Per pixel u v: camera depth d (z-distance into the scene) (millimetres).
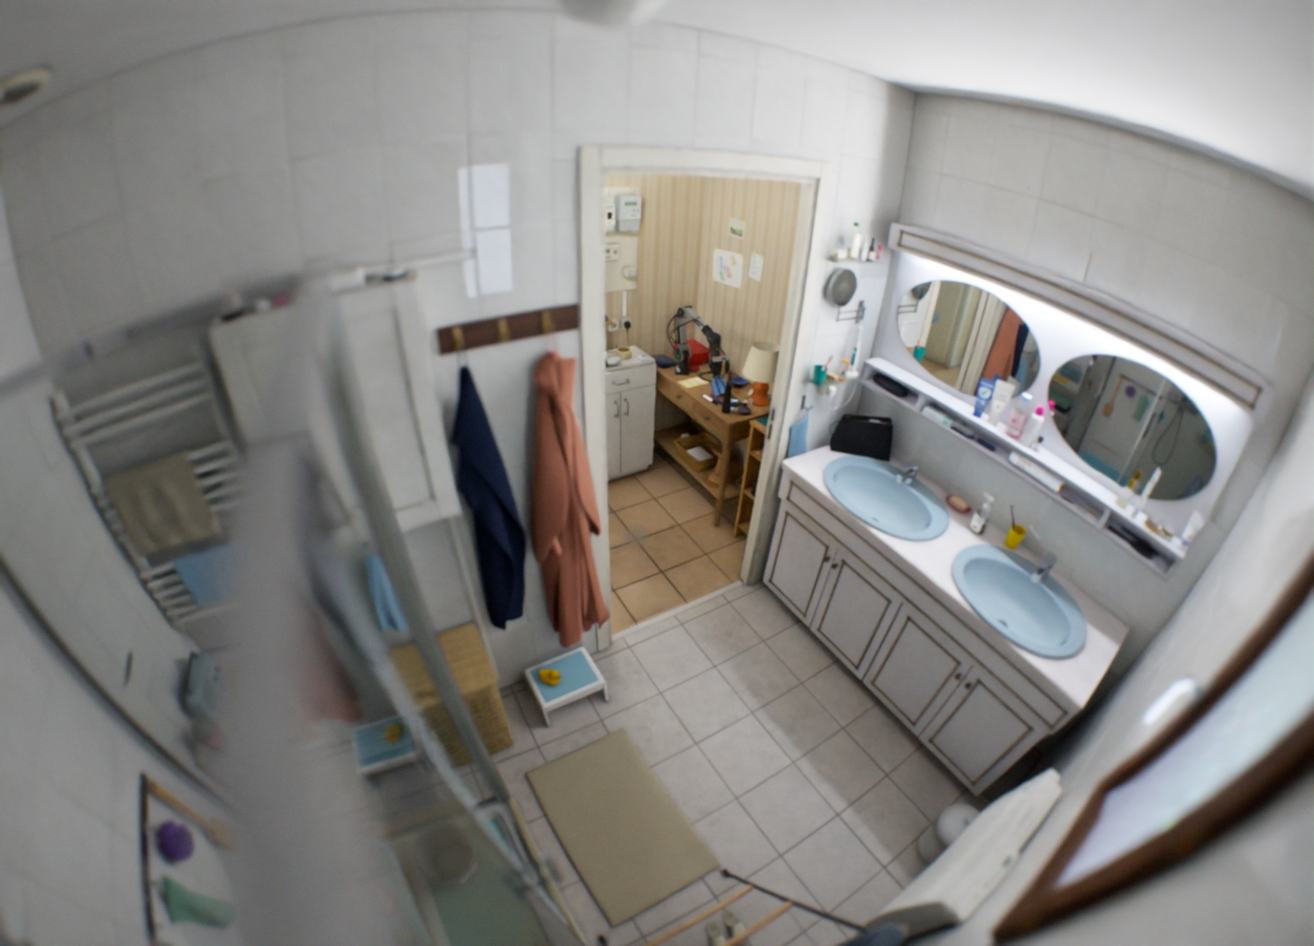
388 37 856
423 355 1218
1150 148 1005
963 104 1529
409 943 106
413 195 1106
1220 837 241
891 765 1948
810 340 2105
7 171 434
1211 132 657
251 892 82
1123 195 1157
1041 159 1364
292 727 127
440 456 1385
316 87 837
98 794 546
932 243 1778
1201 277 1013
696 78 1286
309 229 1009
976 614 1583
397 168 1049
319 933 80
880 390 2234
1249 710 358
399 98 957
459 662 1734
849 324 2183
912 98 1685
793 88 1441
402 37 873
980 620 1567
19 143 425
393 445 1299
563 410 1539
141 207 732
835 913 1437
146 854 593
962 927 742
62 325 712
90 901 352
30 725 430
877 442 2322
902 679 1988
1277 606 408
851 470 2308
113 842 514
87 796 508
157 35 463
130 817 613
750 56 1312
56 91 411
